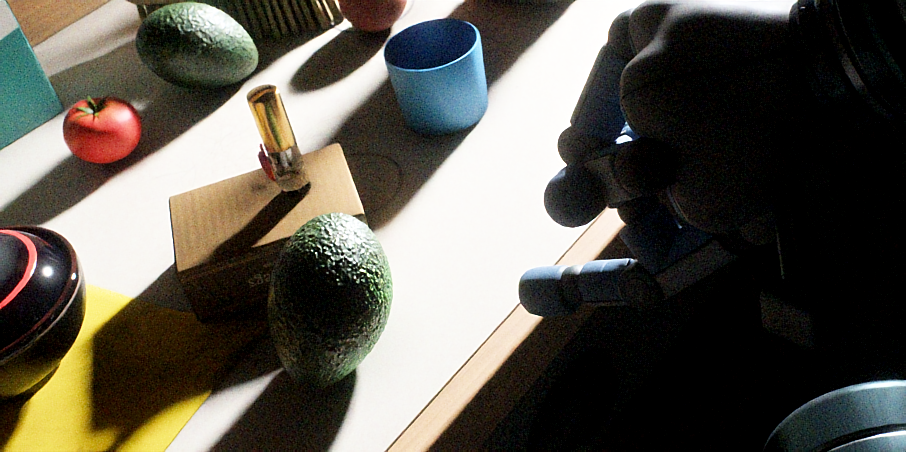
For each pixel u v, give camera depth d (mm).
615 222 656
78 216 775
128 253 729
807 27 368
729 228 395
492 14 888
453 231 680
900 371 1624
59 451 598
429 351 603
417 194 718
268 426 583
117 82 921
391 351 609
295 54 900
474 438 585
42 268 607
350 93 834
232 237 645
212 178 780
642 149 389
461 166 732
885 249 1823
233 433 584
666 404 1106
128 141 800
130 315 676
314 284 559
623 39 421
